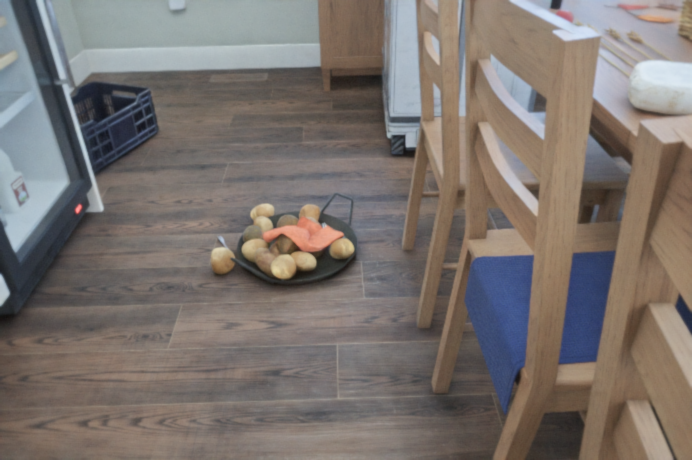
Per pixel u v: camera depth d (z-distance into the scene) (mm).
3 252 1482
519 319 922
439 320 1584
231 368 1450
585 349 864
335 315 1609
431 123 1600
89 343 1535
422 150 1666
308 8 3322
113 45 3414
